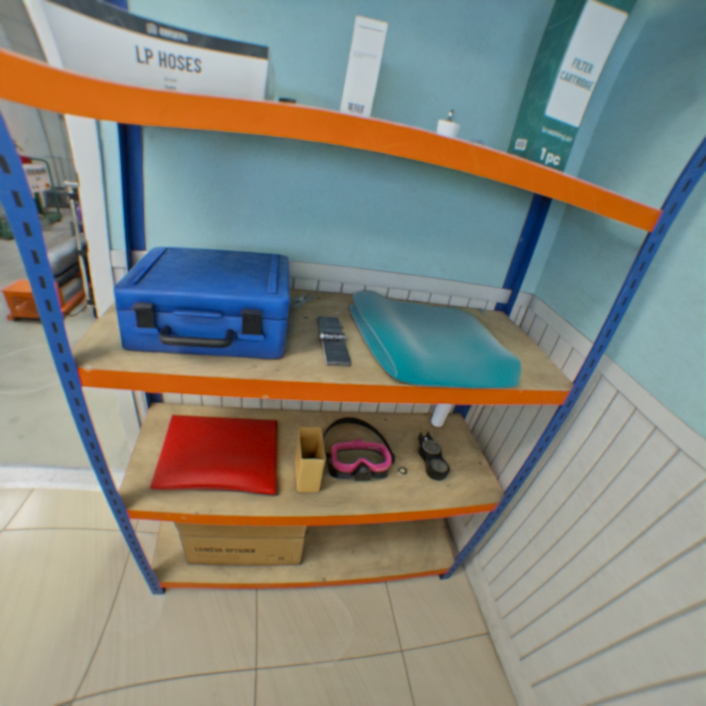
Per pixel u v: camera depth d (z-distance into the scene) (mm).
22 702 777
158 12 566
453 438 1175
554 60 507
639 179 693
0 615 885
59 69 325
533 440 1031
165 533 1093
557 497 902
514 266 1003
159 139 681
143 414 1080
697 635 553
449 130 519
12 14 3701
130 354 582
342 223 867
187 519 787
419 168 818
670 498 602
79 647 854
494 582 1111
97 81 334
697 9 619
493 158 457
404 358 681
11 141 347
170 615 960
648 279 679
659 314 653
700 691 554
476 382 694
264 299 584
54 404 1552
